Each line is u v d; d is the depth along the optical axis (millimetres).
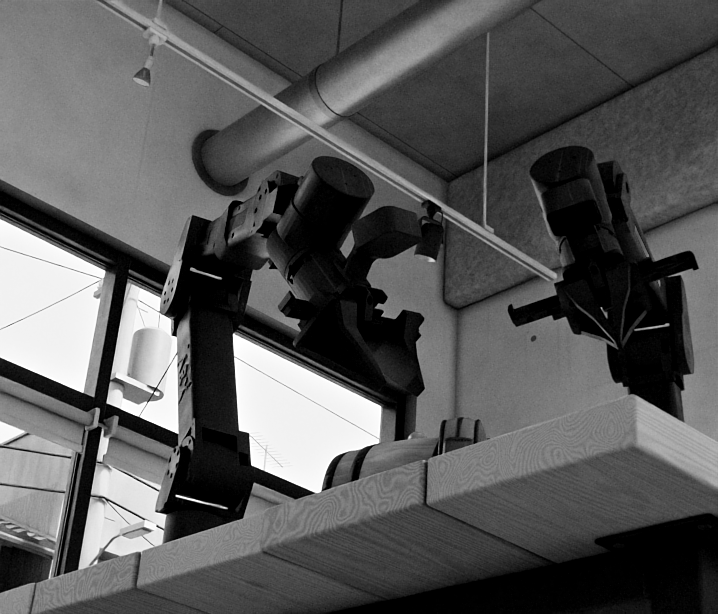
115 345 4430
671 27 4844
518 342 5234
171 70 4941
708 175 4668
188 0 5013
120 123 4686
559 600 954
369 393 5210
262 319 4884
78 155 4512
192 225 1486
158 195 4693
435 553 983
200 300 1452
